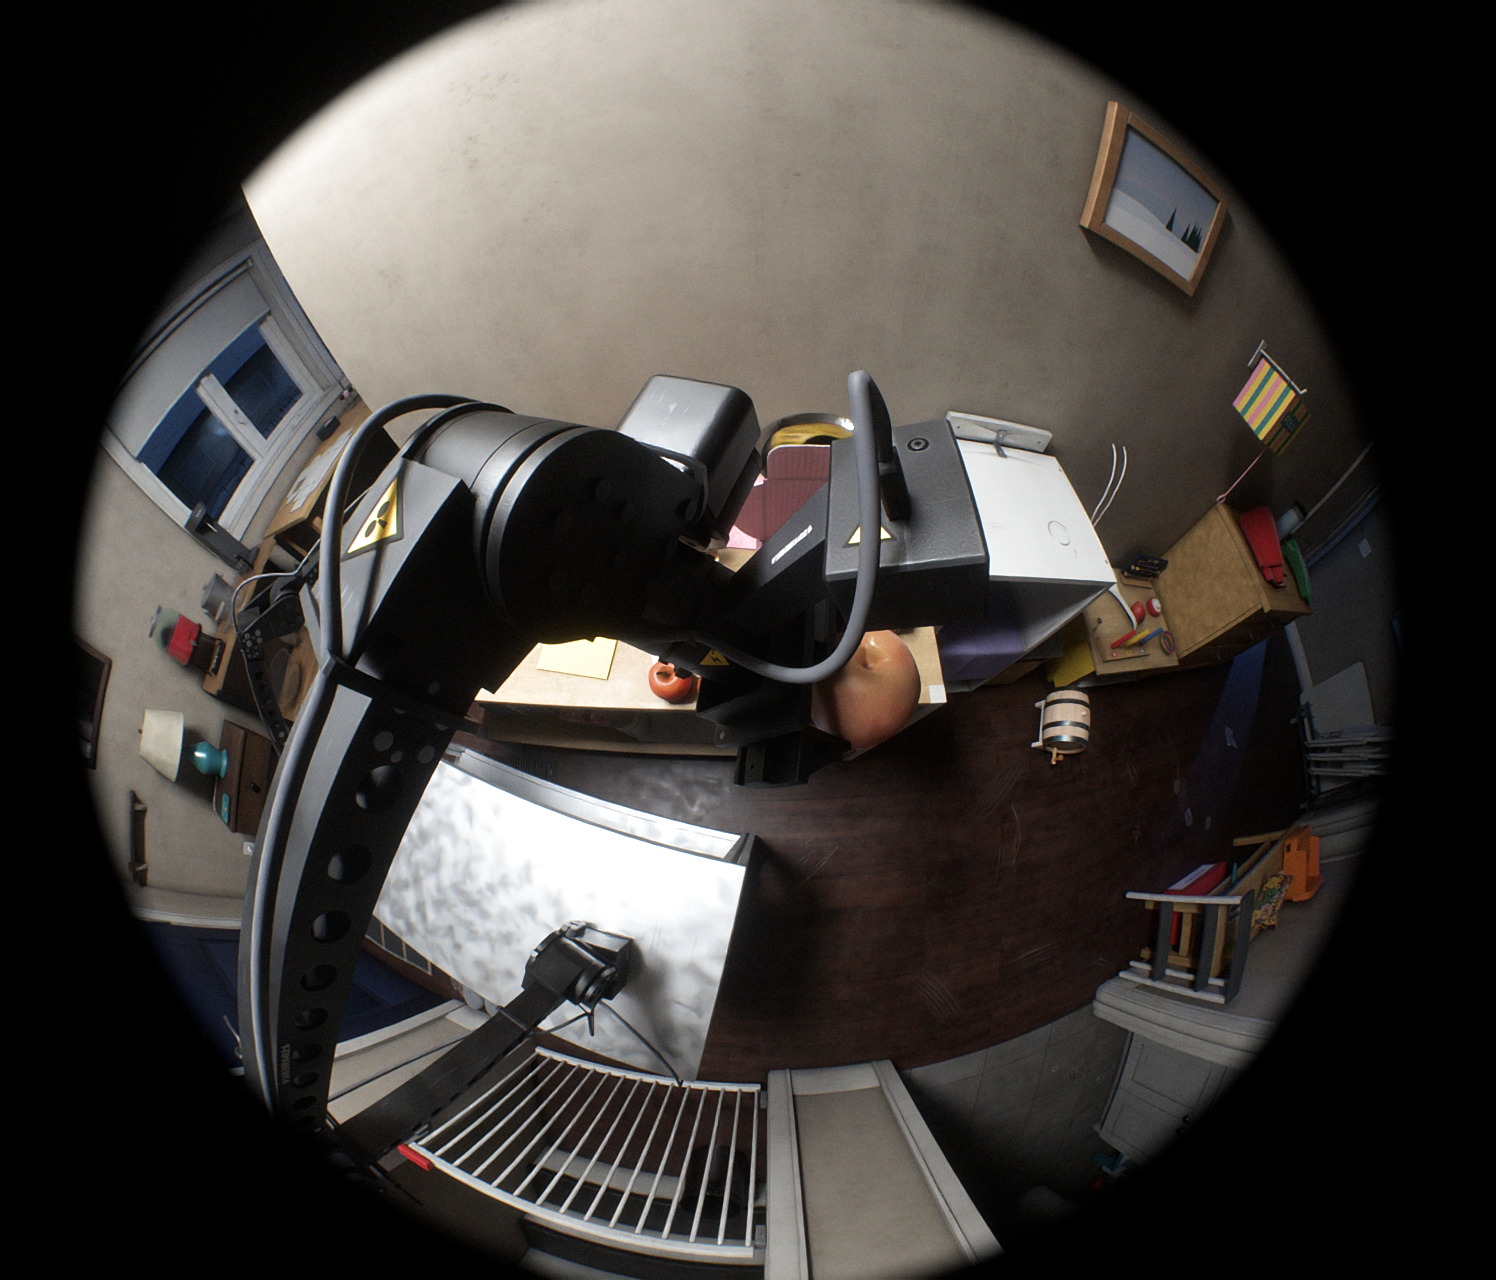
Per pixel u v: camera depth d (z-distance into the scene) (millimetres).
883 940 962
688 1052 384
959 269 412
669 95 181
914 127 199
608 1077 756
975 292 444
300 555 1041
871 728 219
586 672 599
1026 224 290
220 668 627
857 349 602
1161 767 1028
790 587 147
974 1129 496
